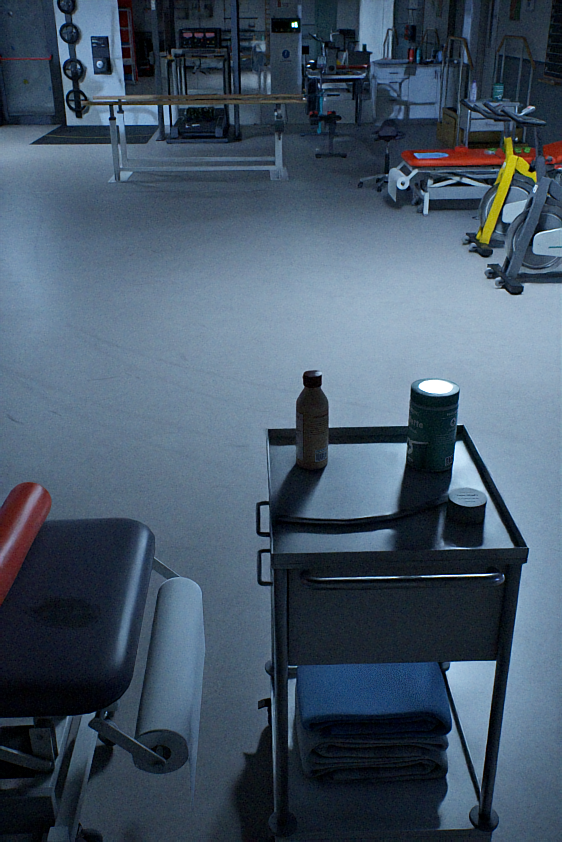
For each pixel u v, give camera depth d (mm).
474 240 6743
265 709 2316
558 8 9826
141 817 2014
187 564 2925
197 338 4957
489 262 6387
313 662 1629
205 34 13288
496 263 6123
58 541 1973
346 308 5435
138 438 3796
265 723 2271
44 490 2030
